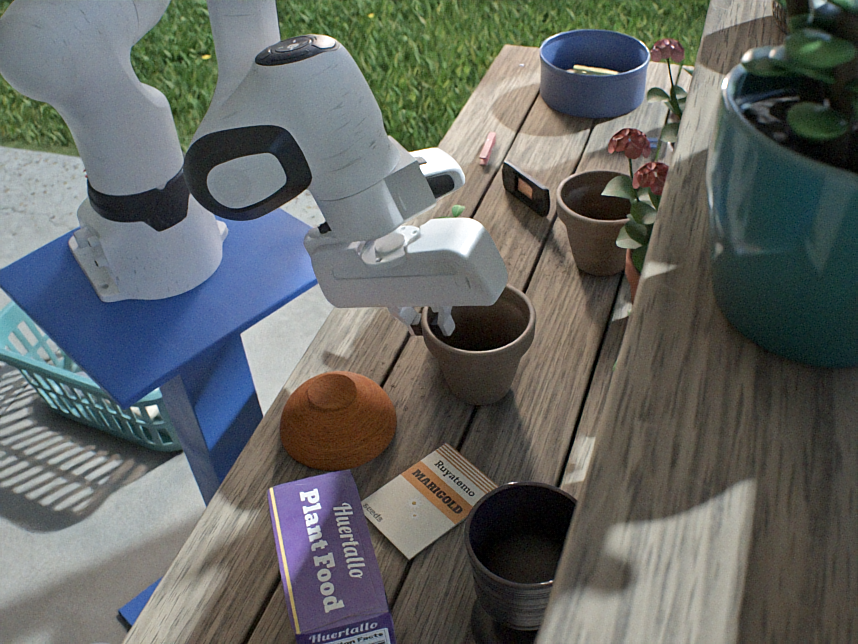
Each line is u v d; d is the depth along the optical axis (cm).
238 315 99.5
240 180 72.8
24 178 292.5
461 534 79.4
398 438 88.2
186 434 125.7
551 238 111.3
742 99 33.8
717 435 31.6
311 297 236.6
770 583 26.9
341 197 75.2
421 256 78.3
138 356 95.3
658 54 95.3
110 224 97.3
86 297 103.4
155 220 96.6
